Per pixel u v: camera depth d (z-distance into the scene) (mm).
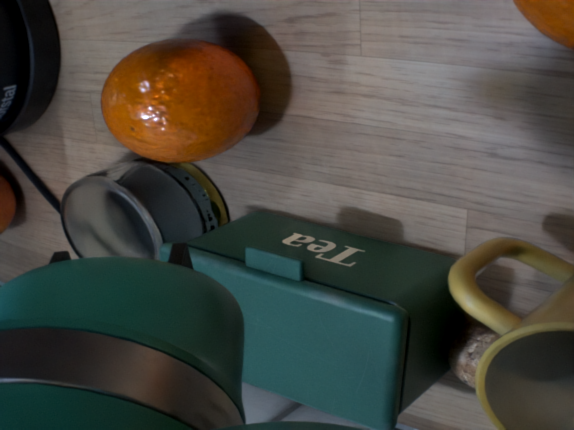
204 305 203
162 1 430
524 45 326
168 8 430
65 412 139
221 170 463
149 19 442
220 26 415
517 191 360
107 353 158
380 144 393
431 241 401
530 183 355
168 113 366
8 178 601
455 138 367
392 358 350
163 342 169
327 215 433
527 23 320
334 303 354
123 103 370
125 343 163
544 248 365
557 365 339
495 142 356
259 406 503
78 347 157
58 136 539
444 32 344
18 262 650
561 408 321
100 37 472
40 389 144
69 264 211
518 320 295
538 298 379
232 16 407
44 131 547
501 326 295
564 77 322
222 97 371
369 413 374
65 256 244
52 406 140
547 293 375
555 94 328
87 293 195
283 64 403
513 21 323
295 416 492
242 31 408
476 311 297
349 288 363
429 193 389
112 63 476
